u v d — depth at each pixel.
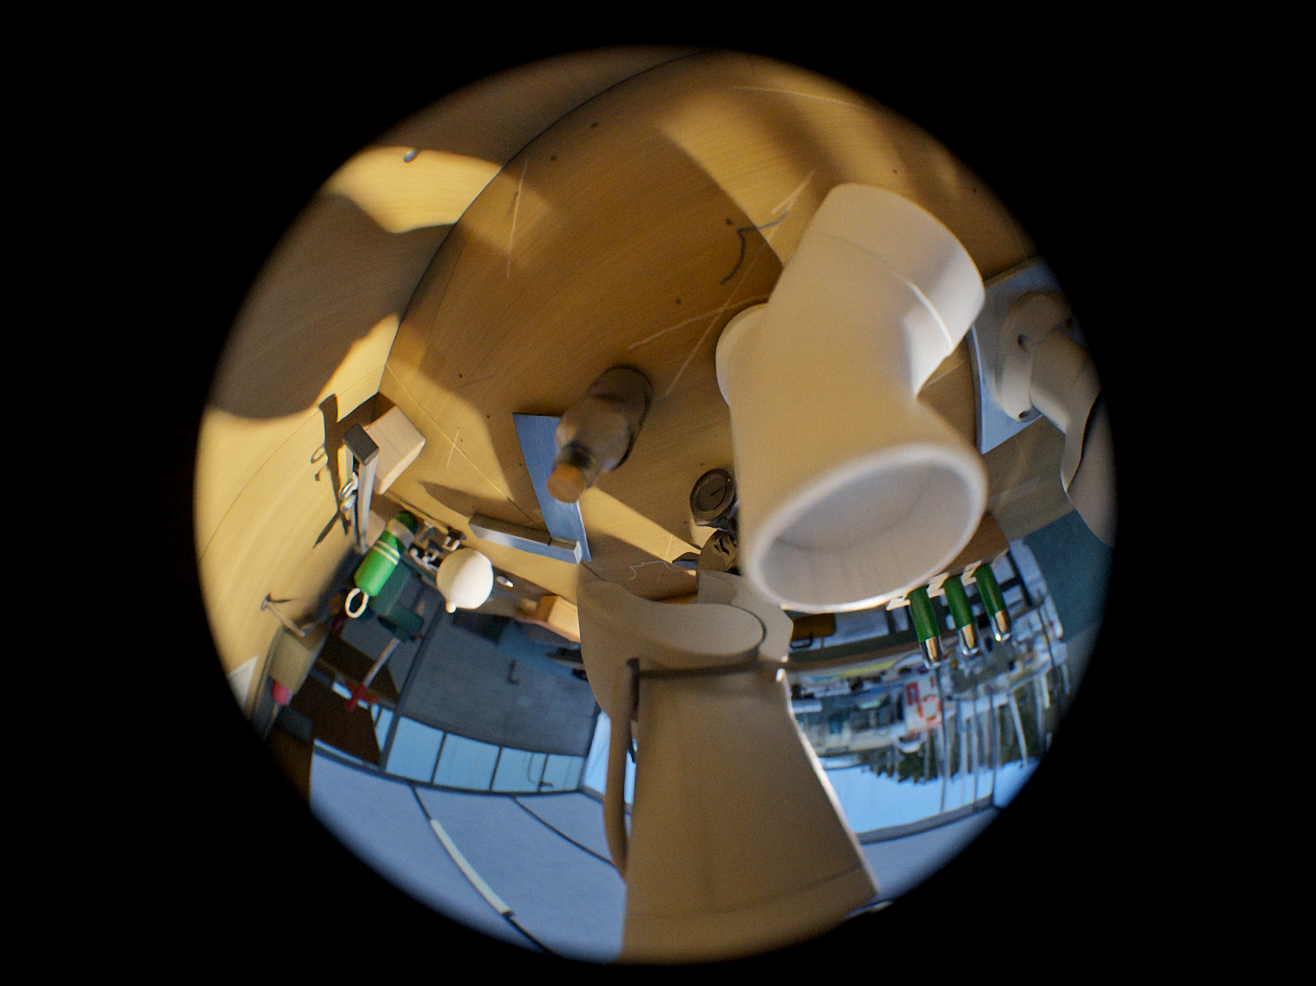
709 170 0.066
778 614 0.115
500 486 0.271
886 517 0.062
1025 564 1.183
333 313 0.058
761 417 0.059
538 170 0.066
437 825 0.692
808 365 0.054
